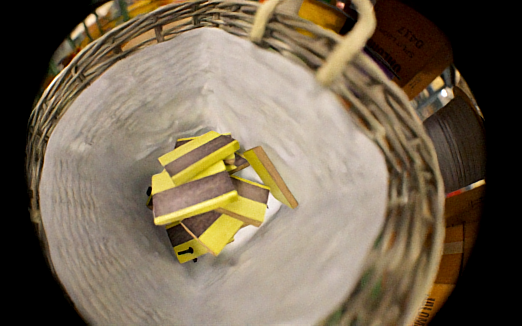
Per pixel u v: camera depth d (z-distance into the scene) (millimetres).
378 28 206
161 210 196
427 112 1899
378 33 222
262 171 308
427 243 110
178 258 254
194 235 218
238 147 304
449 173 97
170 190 224
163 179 236
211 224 245
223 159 306
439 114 116
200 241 216
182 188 230
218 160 272
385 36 202
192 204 214
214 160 264
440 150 121
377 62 173
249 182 328
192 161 244
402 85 241
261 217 248
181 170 223
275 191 327
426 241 118
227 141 299
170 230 286
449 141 90
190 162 242
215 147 282
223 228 246
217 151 269
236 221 265
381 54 266
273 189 331
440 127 115
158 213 191
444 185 116
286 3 372
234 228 252
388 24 154
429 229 112
